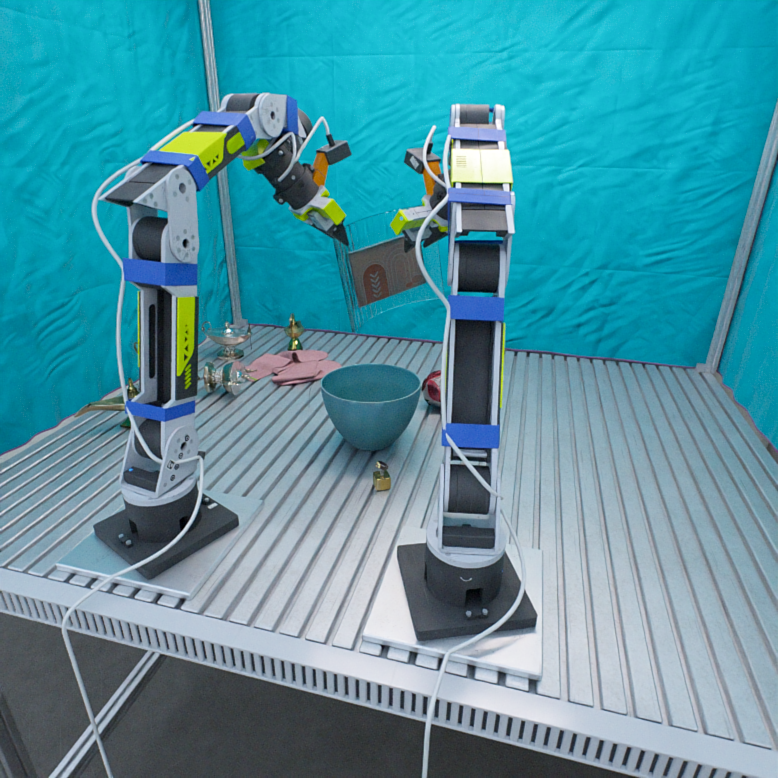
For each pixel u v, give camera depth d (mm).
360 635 641
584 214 1316
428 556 641
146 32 1177
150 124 1227
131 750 1404
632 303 1371
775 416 1034
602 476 932
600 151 1254
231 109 760
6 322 943
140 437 699
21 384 986
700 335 1354
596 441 1041
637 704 554
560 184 1305
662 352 1394
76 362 1087
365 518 820
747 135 1170
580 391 1250
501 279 616
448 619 616
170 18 1248
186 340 696
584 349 1440
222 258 1570
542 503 860
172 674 1604
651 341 1391
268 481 904
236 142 711
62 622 638
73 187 1043
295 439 1032
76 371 1091
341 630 632
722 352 1348
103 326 1159
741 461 994
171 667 1625
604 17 1157
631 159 1244
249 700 1533
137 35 1157
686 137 1202
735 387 1230
